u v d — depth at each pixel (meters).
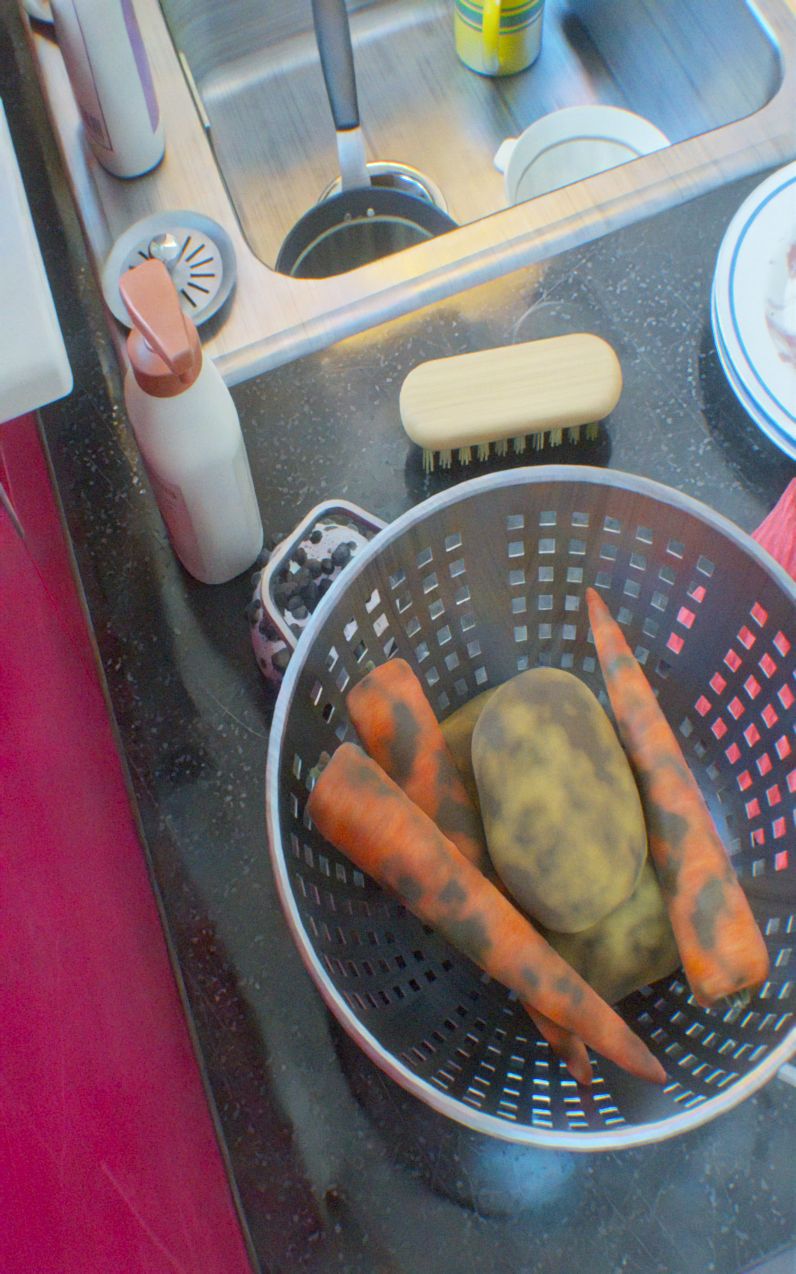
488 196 1.012
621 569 0.567
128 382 0.604
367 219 0.945
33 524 0.571
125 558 0.683
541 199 0.755
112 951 0.434
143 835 0.617
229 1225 0.509
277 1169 0.553
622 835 0.485
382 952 0.540
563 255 0.739
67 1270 0.253
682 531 0.540
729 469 0.673
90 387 0.730
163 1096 0.446
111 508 0.696
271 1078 0.569
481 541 0.563
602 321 0.718
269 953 0.592
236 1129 0.561
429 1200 0.543
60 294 0.760
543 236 0.741
